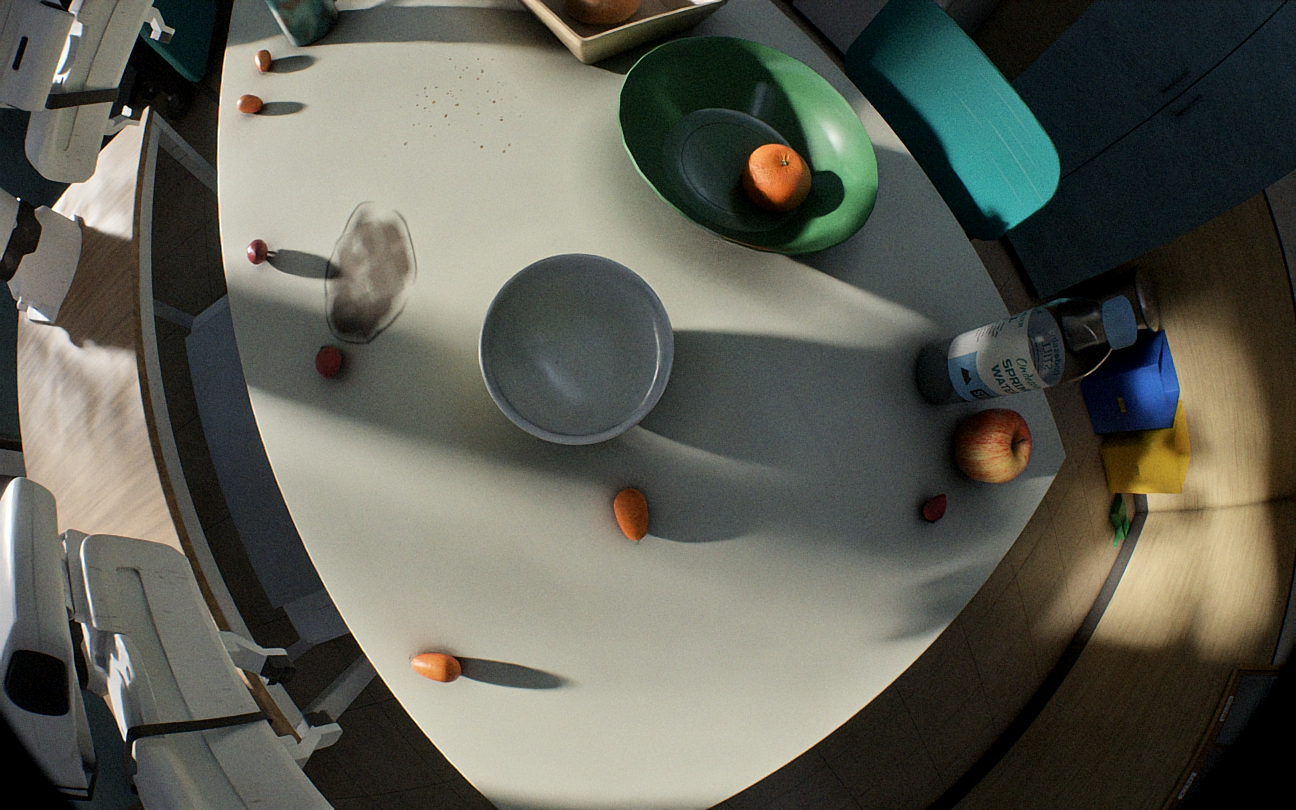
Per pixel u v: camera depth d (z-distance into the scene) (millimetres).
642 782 228
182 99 1083
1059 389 1267
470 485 292
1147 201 704
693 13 395
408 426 297
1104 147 796
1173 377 897
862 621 289
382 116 370
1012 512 332
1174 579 614
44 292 224
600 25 432
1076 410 1256
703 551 298
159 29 165
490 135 376
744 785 231
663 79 361
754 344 349
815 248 304
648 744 242
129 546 97
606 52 398
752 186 351
